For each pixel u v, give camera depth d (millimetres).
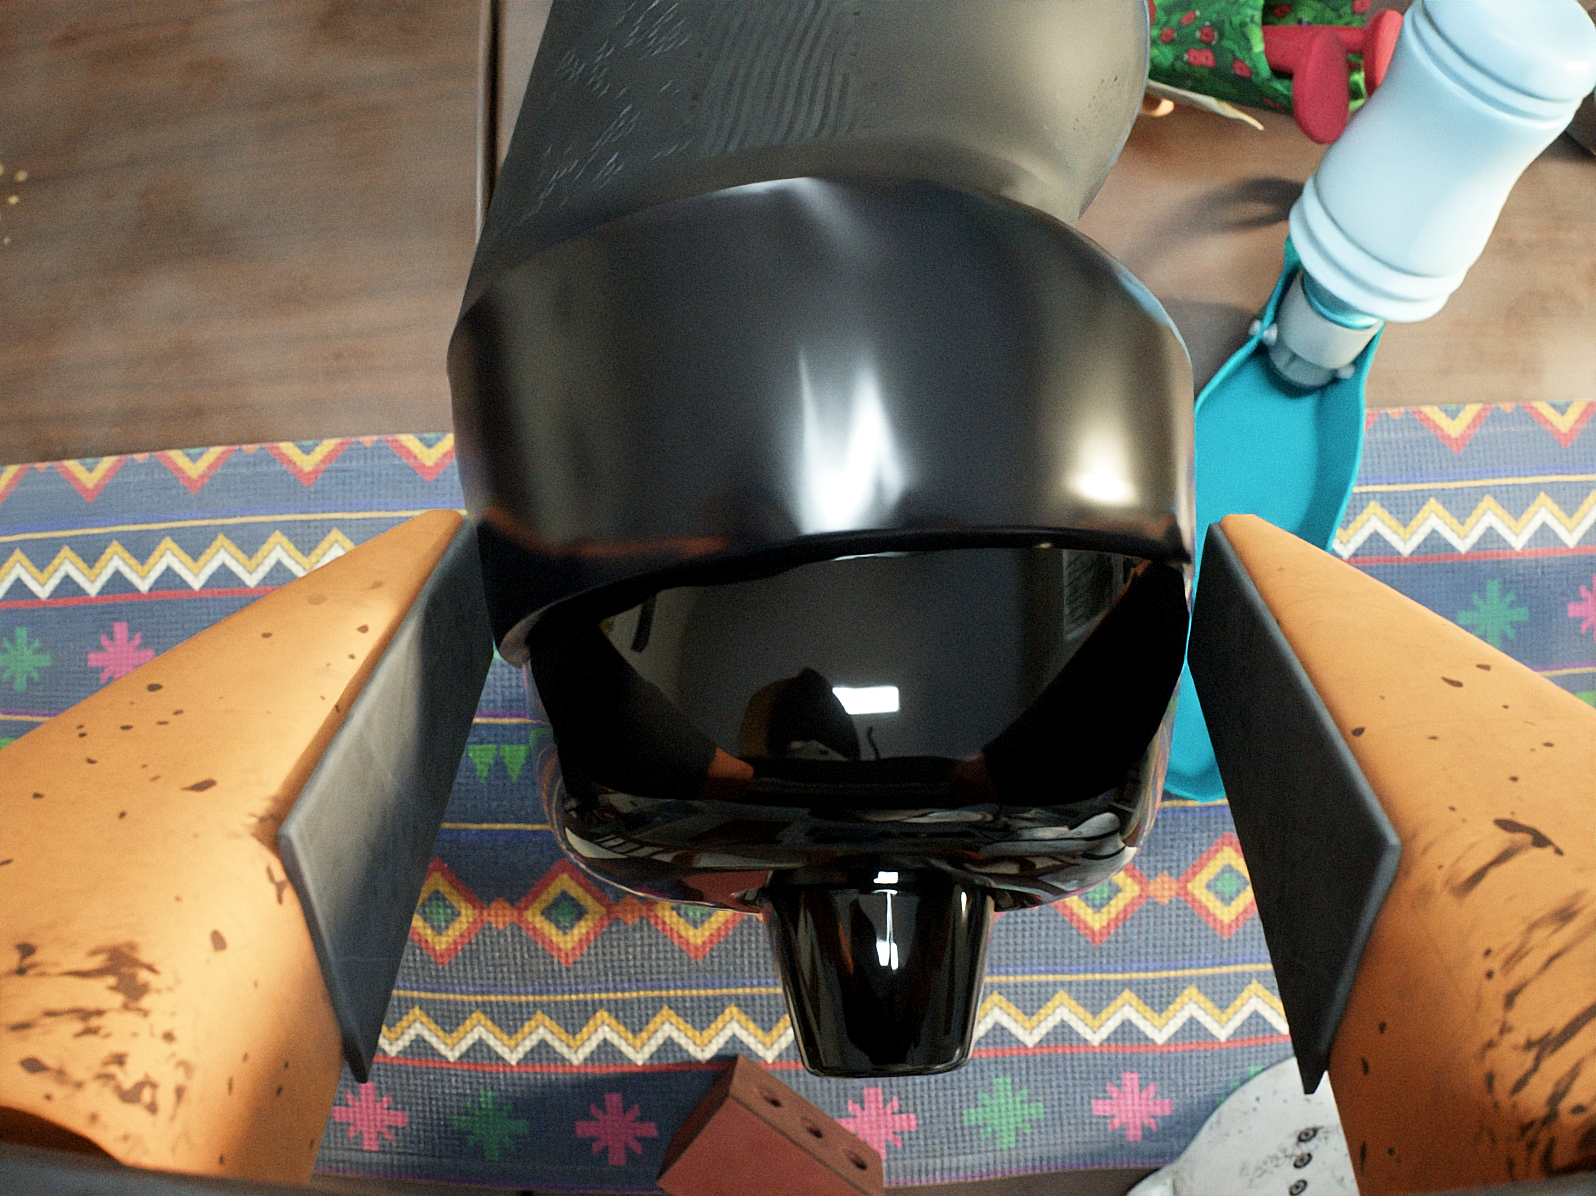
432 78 587
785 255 110
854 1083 556
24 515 586
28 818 83
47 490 586
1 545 586
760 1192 505
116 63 597
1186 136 568
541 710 126
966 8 127
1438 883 80
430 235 584
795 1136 508
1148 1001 551
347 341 584
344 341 584
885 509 108
